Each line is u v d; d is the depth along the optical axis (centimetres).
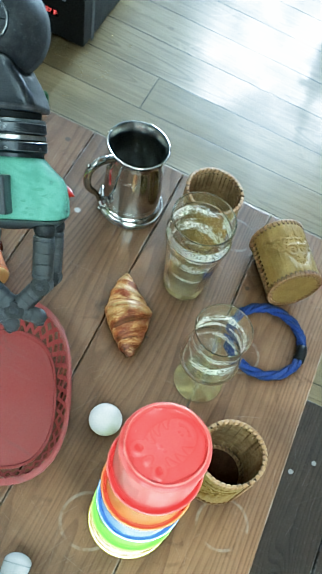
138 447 40.6
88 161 91.2
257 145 204.3
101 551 69.7
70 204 87.4
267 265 83.8
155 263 86.8
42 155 49.8
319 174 205.7
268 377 82.5
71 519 70.3
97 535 69.9
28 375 75.5
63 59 199.1
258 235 85.4
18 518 69.0
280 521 107.4
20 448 71.7
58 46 200.8
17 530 68.5
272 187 198.4
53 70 196.2
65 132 92.4
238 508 75.5
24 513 69.4
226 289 87.9
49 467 72.1
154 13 218.0
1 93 45.4
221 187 86.3
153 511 45.5
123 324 78.1
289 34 231.0
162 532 58.3
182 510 52.6
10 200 47.9
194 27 220.1
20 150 47.5
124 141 82.4
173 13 220.4
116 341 79.0
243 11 230.0
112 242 86.5
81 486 72.1
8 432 72.1
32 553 67.9
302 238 84.8
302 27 234.5
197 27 220.4
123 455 40.2
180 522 73.1
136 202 83.5
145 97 201.0
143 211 85.8
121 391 78.0
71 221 86.3
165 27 216.5
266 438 80.1
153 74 206.0
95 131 190.3
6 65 44.6
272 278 83.1
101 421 71.6
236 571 72.4
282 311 87.0
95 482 72.6
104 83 199.2
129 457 40.2
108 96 197.3
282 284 82.7
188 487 40.3
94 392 77.1
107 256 85.4
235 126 205.3
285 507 108.7
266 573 103.2
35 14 44.3
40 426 73.3
